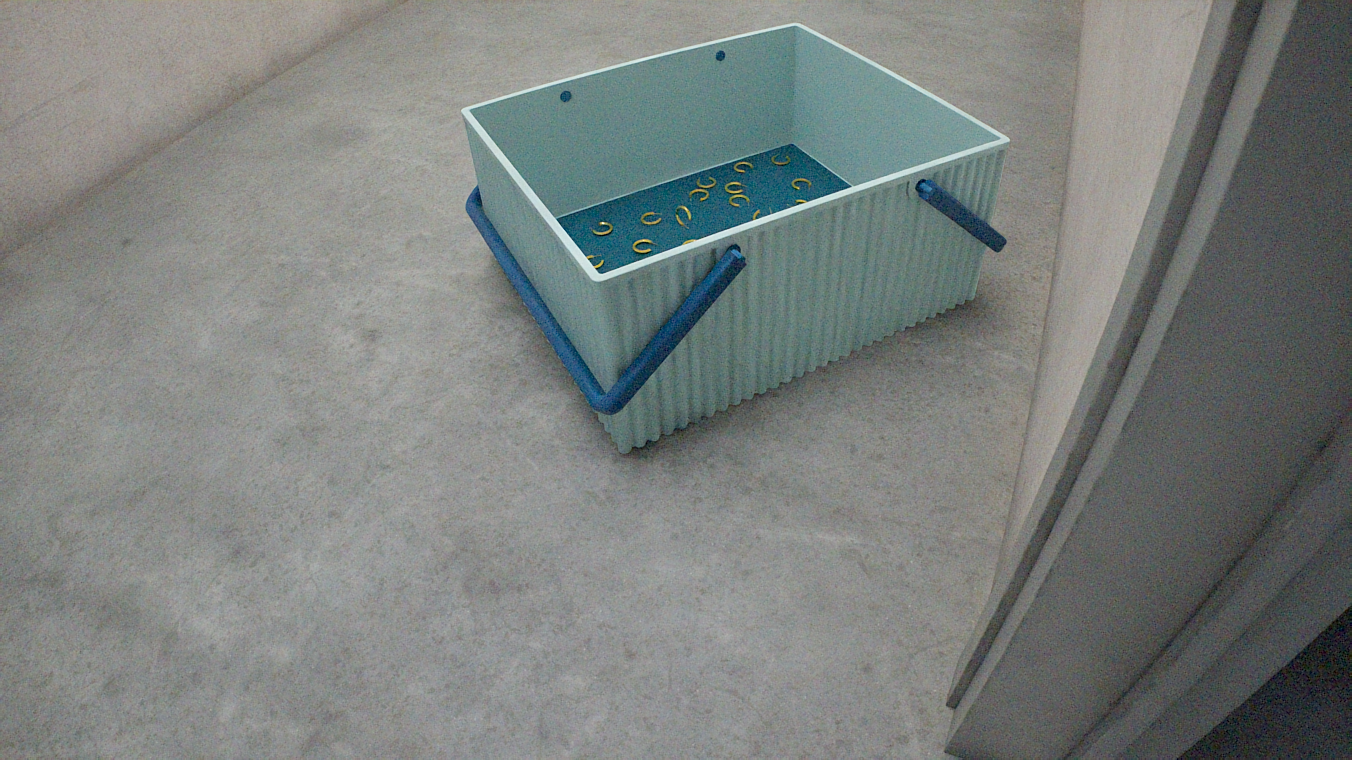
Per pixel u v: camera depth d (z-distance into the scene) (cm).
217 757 54.6
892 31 148.8
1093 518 33.0
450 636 62.6
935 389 79.7
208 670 60.1
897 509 69.6
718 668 59.9
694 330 70.0
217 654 61.2
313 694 58.8
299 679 59.7
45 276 105.0
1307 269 21.8
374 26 168.2
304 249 103.7
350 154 122.7
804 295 74.5
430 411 80.8
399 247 102.3
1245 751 50.9
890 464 73.2
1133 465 30.1
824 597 63.8
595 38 151.0
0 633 62.1
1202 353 25.6
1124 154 49.3
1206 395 26.5
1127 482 30.8
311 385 84.4
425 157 119.7
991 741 50.0
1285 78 18.8
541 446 76.8
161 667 60.1
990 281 91.7
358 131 128.6
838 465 73.5
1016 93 128.2
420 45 156.0
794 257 70.6
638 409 72.7
